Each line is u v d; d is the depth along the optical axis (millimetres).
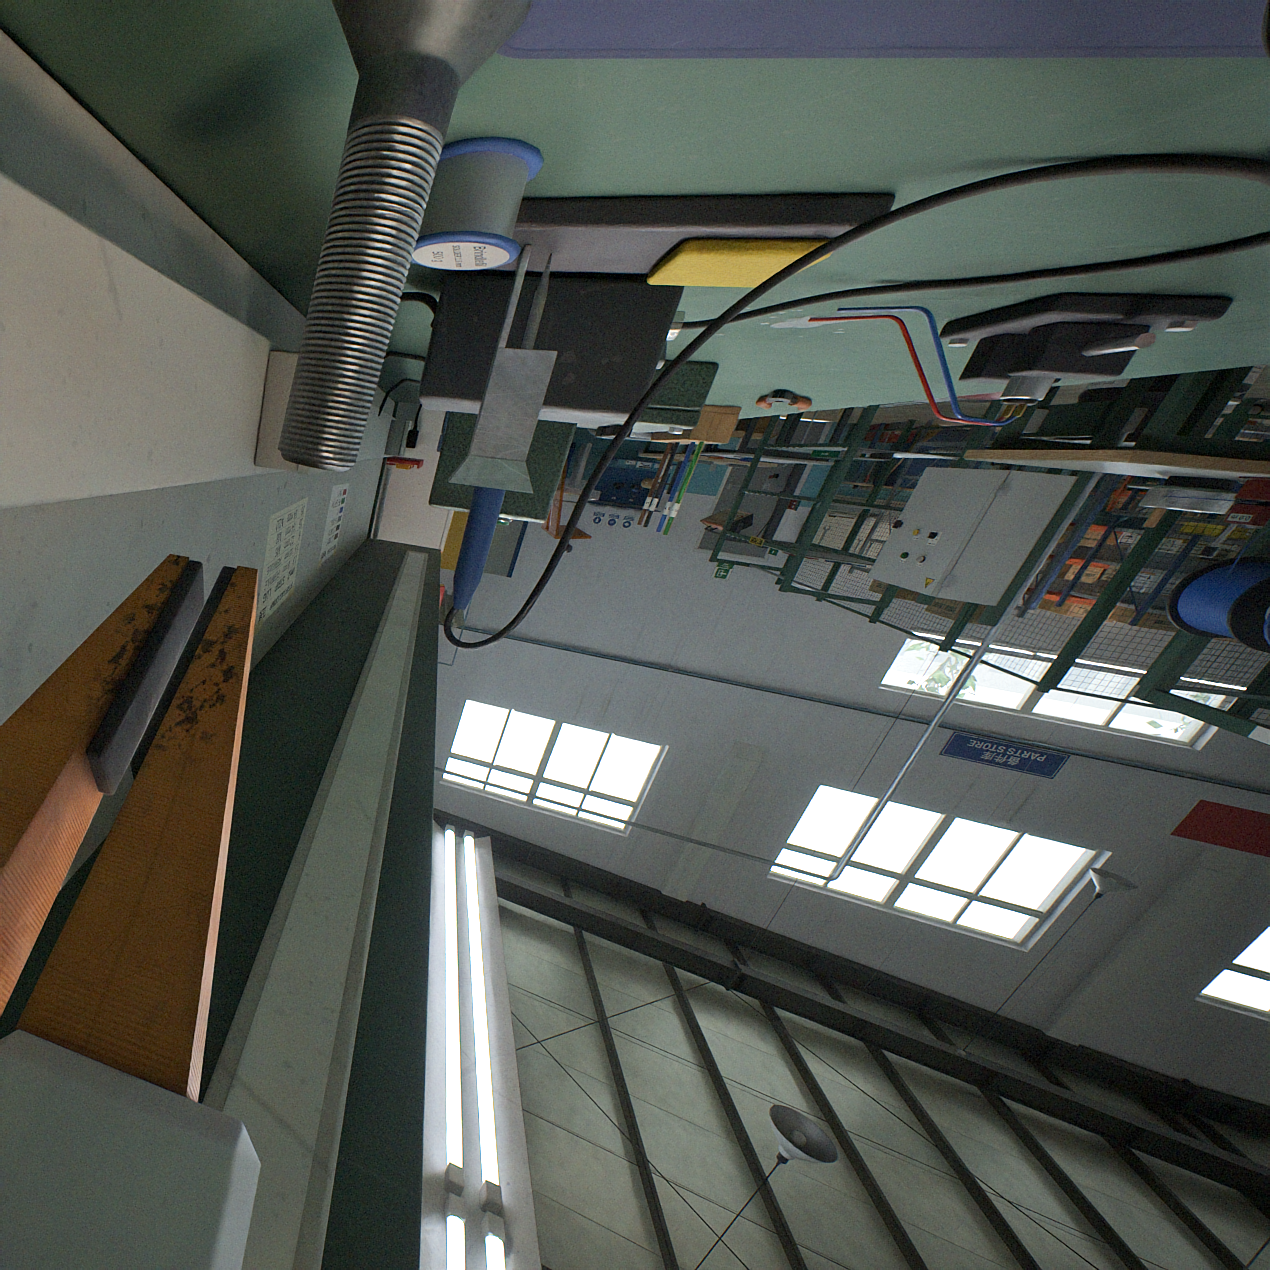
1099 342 338
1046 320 348
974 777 8977
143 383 272
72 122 238
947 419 400
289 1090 260
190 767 52
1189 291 313
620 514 9647
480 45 160
